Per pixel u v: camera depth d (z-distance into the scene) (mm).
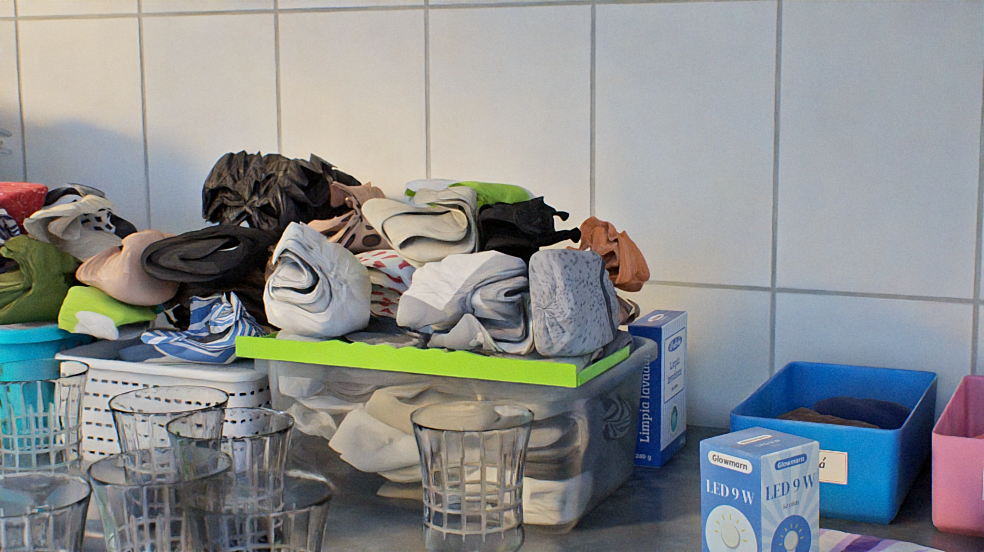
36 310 1376
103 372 1343
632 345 1286
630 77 1514
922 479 1327
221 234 1380
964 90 1373
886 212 1420
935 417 1426
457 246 1212
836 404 1372
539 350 1143
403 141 1640
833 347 1460
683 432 1443
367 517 1227
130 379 1331
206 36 1736
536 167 1574
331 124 1678
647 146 1516
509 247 1298
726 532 1034
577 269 1153
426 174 1633
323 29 1665
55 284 1382
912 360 1428
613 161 1535
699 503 1259
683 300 1522
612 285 1202
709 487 1043
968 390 1382
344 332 1243
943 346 1414
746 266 1488
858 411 1359
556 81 1550
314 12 1668
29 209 1459
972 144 1377
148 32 1772
